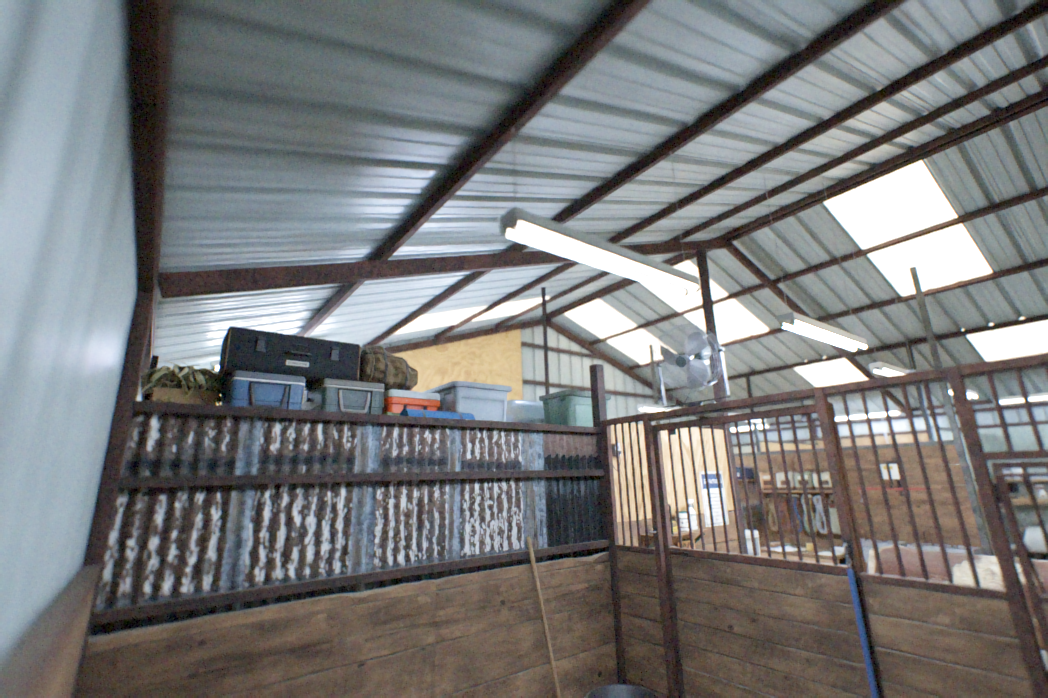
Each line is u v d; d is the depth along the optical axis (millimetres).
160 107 1272
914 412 9288
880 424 9689
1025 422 8074
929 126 4203
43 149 651
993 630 2138
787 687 2828
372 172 2267
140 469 2303
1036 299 6237
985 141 4651
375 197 2523
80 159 857
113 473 2205
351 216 2649
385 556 2878
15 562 890
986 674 2138
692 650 3320
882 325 7343
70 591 1554
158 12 1022
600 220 4119
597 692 3349
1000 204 5151
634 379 10517
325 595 2654
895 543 2449
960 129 4523
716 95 2494
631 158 2975
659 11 1748
